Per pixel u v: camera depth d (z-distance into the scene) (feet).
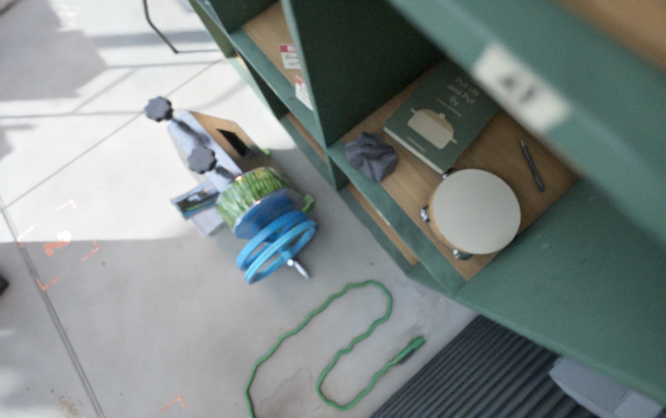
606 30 0.330
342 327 3.402
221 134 2.823
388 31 1.255
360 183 1.864
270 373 3.321
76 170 4.106
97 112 4.329
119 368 3.422
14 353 3.529
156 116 2.088
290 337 3.405
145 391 3.345
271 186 2.359
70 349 3.505
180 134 2.445
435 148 1.696
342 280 3.534
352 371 3.281
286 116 3.702
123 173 4.054
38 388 3.415
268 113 4.167
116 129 4.238
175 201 2.475
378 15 1.109
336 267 3.577
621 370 0.628
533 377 2.038
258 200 2.238
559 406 1.725
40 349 3.524
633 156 0.295
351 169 1.892
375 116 1.978
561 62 0.326
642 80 0.315
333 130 1.750
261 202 2.285
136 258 3.741
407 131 1.733
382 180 1.861
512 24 0.342
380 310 3.426
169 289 3.620
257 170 2.403
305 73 1.116
